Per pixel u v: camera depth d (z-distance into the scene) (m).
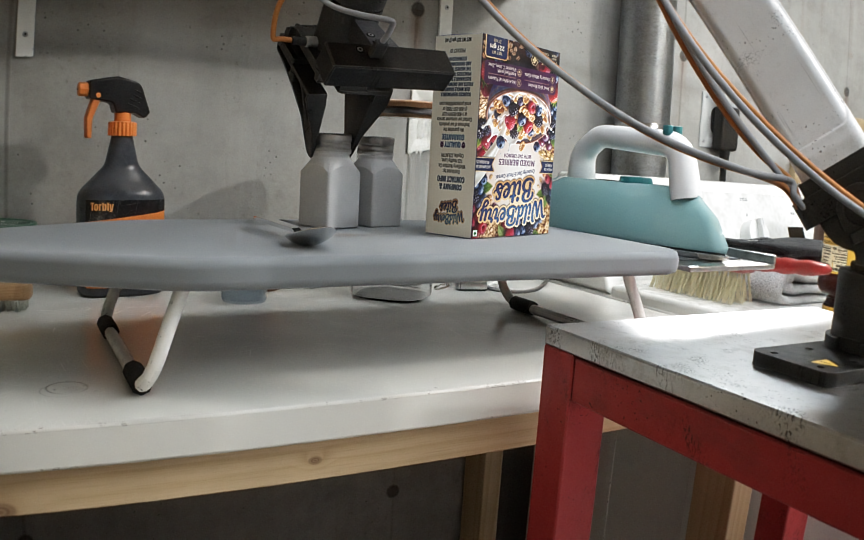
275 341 0.785
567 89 1.417
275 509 1.271
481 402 0.677
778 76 0.540
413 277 0.642
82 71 1.023
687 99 1.567
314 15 1.169
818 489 0.404
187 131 1.108
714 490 0.926
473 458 1.404
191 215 1.131
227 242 0.656
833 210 0.519
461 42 0.767
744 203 1.378
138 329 0.798
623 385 0.552
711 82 0.544
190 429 0.556
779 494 0.428
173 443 0.552
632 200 0.925
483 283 1.141
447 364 0.736
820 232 1.325
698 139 1.600
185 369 0.668
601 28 1.433
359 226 0.851
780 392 0.465
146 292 0.974
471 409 0.673
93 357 0.684
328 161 0.793
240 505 1.240
